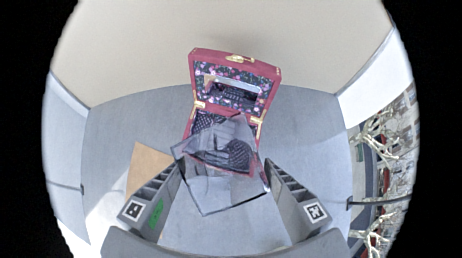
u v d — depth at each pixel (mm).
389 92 325
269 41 310
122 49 238
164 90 468
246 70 228
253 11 225
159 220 64
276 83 232
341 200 365
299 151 424
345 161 419
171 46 301
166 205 79
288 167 406
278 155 417
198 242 321
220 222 348
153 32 237
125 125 417
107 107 437
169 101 455
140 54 289
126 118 426
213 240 327
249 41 315
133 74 357
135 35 219
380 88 373
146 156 387
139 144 397
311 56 334
